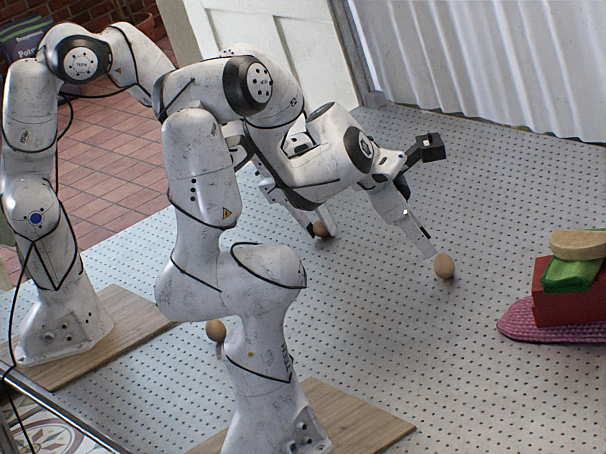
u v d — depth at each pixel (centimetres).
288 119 289.3
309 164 305.3
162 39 871.9
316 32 492.6
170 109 275.1
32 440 502.3
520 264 326.1
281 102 286.1
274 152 297.9
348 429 286.5
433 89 416.4
